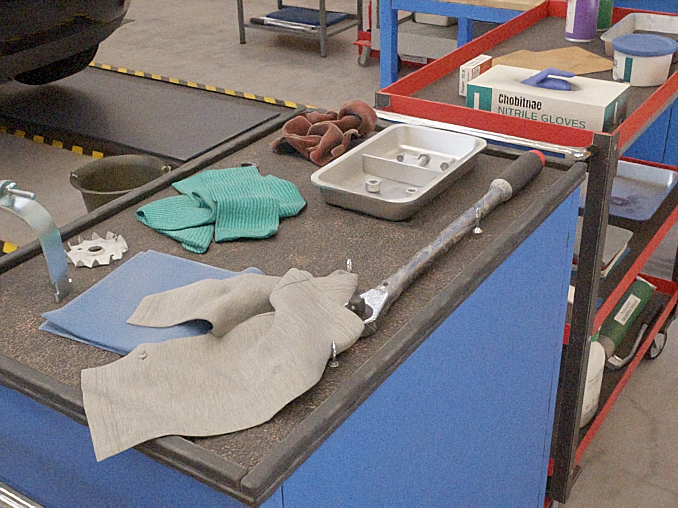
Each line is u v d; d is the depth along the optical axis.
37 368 0.836
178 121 3.919
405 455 0.925
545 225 1.125
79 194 3.388
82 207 3.287
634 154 3.083
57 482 0.868
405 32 4.496
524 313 1.143
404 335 0.849
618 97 1.435
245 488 0.682
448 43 4.267
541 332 1.230
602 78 1.725
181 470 0.723
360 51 4.748
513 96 1.466
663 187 2.124
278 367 0.781
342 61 4.820
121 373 0.807
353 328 0.851
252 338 0.850
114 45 5.219
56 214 3.240
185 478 0.732
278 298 0.853
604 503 1.915
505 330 1.096
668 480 1.971
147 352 0.814
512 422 1.222
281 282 0.899
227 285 0.901
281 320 0.818
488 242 1.032
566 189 1.147
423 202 1.105
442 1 2.452
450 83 1.722
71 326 0.881
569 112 1.423
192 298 0.877
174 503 0.759
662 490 1.945
